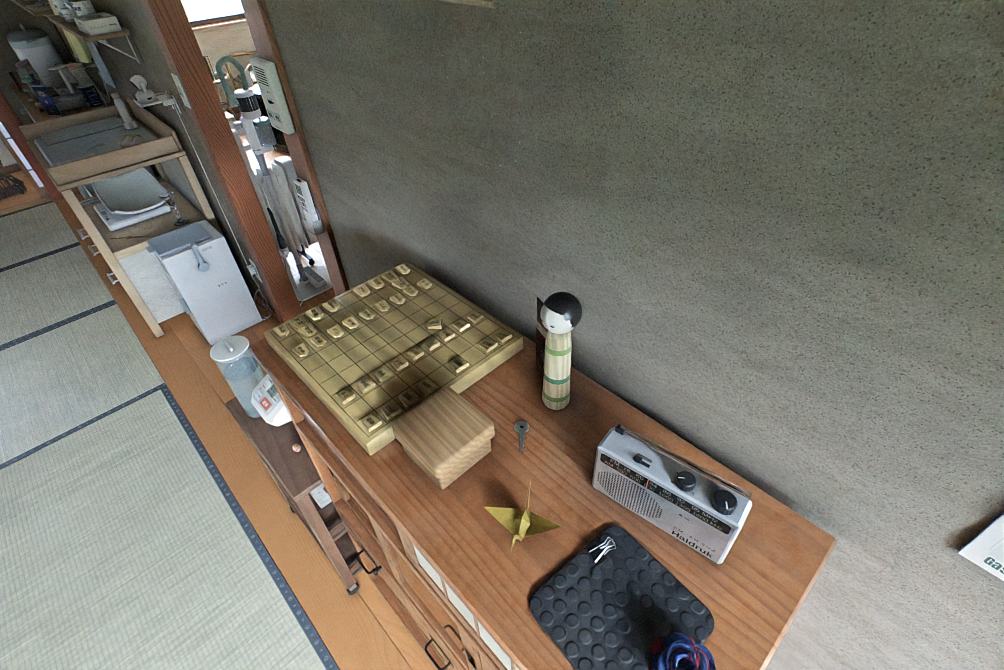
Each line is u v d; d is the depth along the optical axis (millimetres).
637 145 619
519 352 924
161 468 2080
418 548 660
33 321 2861
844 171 471
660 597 597
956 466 526
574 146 691
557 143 711
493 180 854
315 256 3259
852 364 554
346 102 1091
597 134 654
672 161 595
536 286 910
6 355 2650
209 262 2443
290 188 2925
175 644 1583
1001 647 587
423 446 698
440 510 695
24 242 3550
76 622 1644
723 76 508
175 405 2338
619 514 680
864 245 489
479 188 893
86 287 3097
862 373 551
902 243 465
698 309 671
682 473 603
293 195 2946
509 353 905
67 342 2710
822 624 789
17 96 3371
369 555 1299
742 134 522
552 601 598
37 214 3870
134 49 2251
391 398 812
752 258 580
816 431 629
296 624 1613
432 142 930
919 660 684
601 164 672
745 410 695
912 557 615
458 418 733
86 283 3130
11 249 3483
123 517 1920
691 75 531
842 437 606
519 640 571
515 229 874
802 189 505
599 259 761
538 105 703
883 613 690
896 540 620
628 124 614
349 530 1371
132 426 2254
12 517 1939
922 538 593
